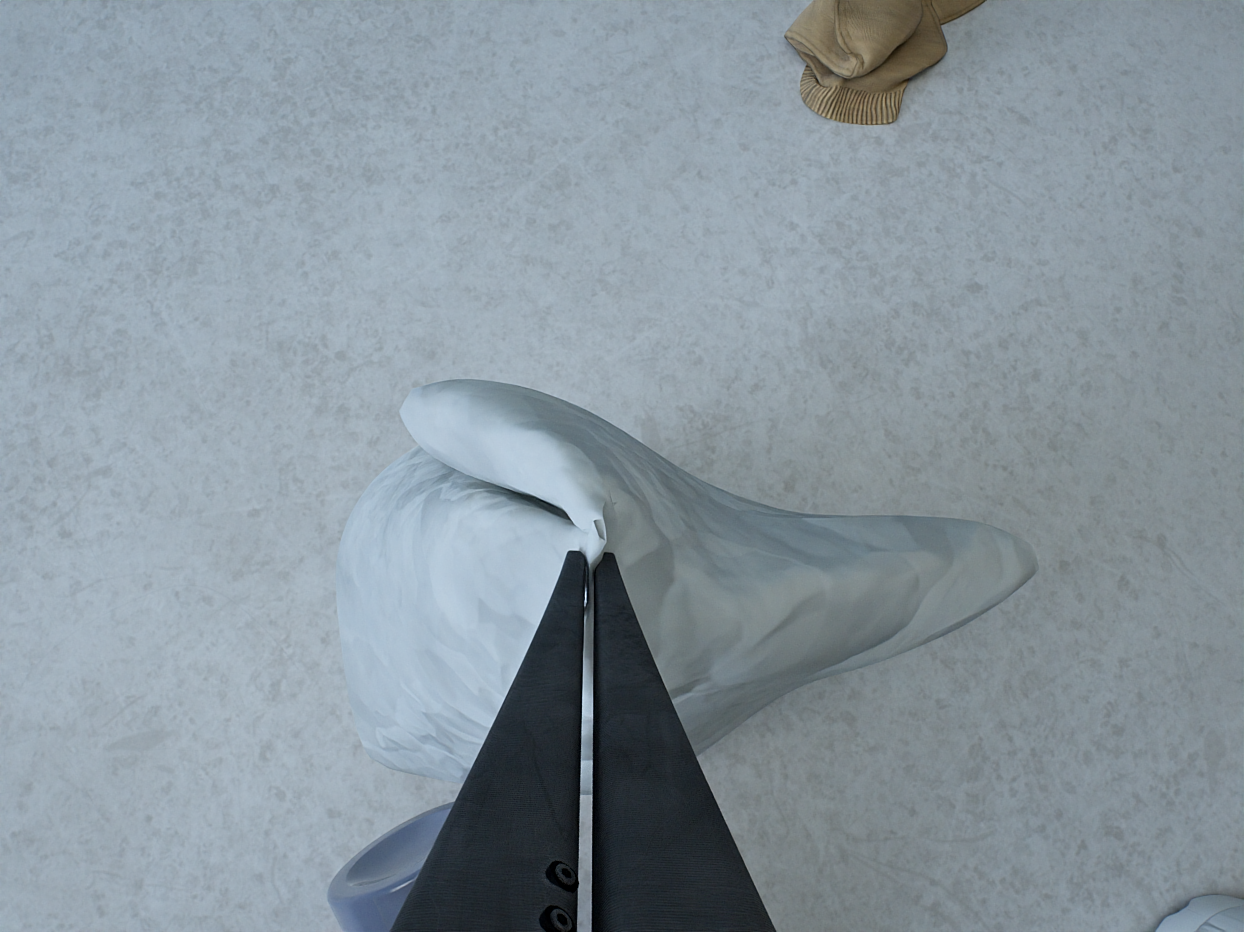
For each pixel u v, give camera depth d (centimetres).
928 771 41.1
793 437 44.0
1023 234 46.7
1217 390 45.5
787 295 45.5
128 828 39.1
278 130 46.1
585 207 45.9
